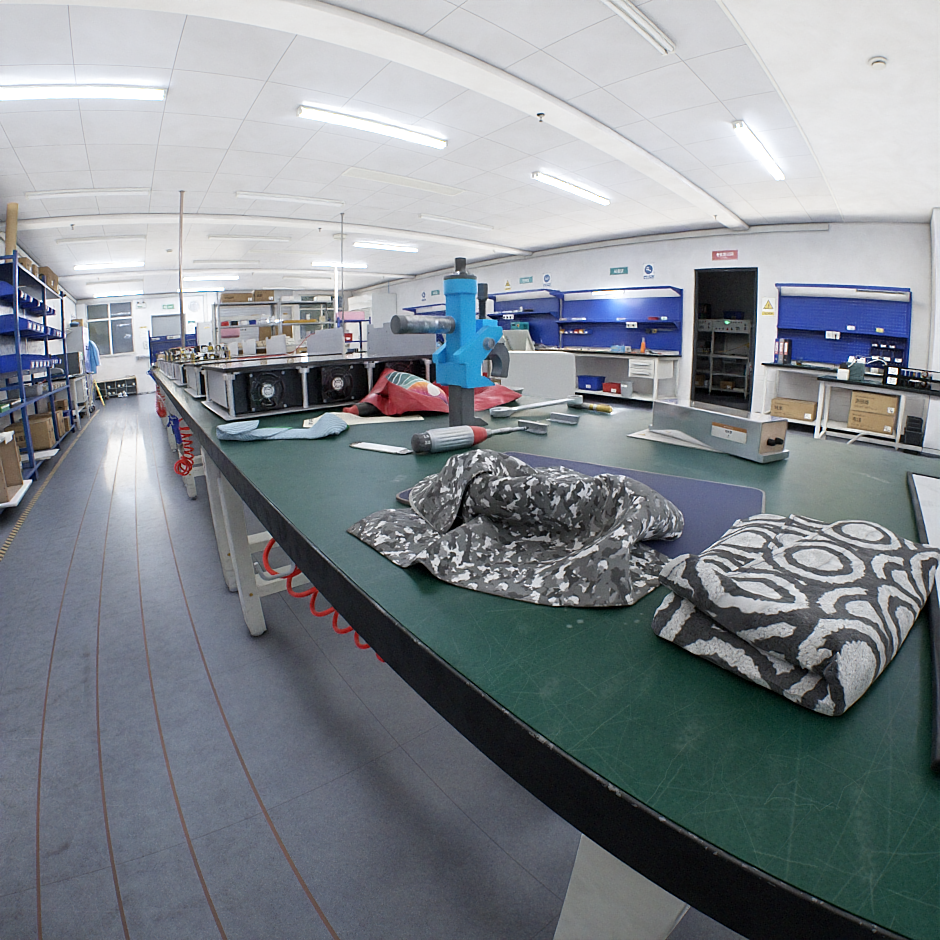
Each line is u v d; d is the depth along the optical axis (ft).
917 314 12.935
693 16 5.233
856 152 8.529
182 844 2.112
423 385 3.714
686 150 10.853
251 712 3.535
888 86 5.381
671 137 10.161
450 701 0.767
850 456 2.104
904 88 5.217
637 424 3.005
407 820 2.633
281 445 2.448
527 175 13.981
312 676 4.121
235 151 10.302
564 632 0.851
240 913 1.739
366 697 3.892
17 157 6.802
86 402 21.162
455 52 6.823
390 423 3.075
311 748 3.224
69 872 1.570
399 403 3.281
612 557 0.981
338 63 6.980
